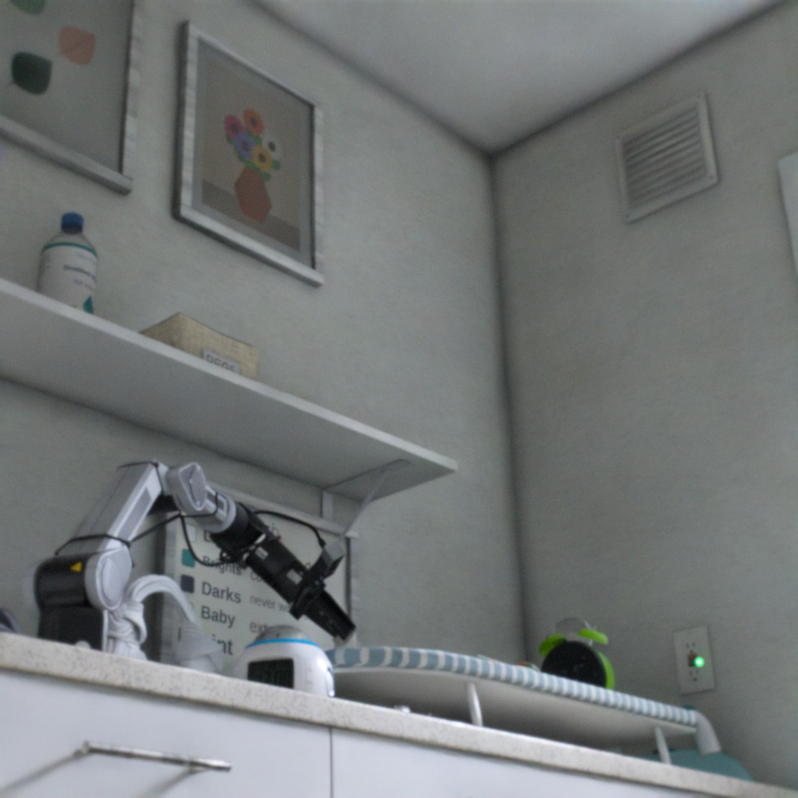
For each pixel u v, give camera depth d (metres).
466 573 2.611
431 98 2.970
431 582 2.523
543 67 2.886
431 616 2.493
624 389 2.703
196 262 2.320
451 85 2.931
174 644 2.014
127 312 2.165
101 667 1.216
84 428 2.027
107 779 1.192
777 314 2.513
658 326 2.692
